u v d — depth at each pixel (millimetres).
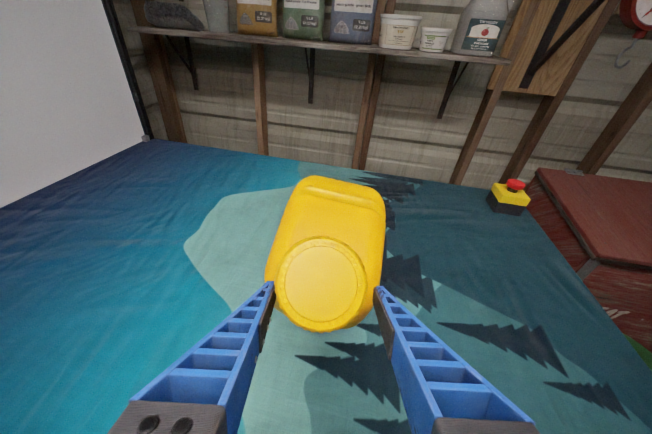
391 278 502
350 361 374
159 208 634
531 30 1110
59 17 644
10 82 579
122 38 788
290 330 406
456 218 676
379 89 1452
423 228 634
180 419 63
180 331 394
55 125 676
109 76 790
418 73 1356
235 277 481
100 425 300
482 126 1351
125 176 744
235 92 1605
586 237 992
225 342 95
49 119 661
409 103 1443
